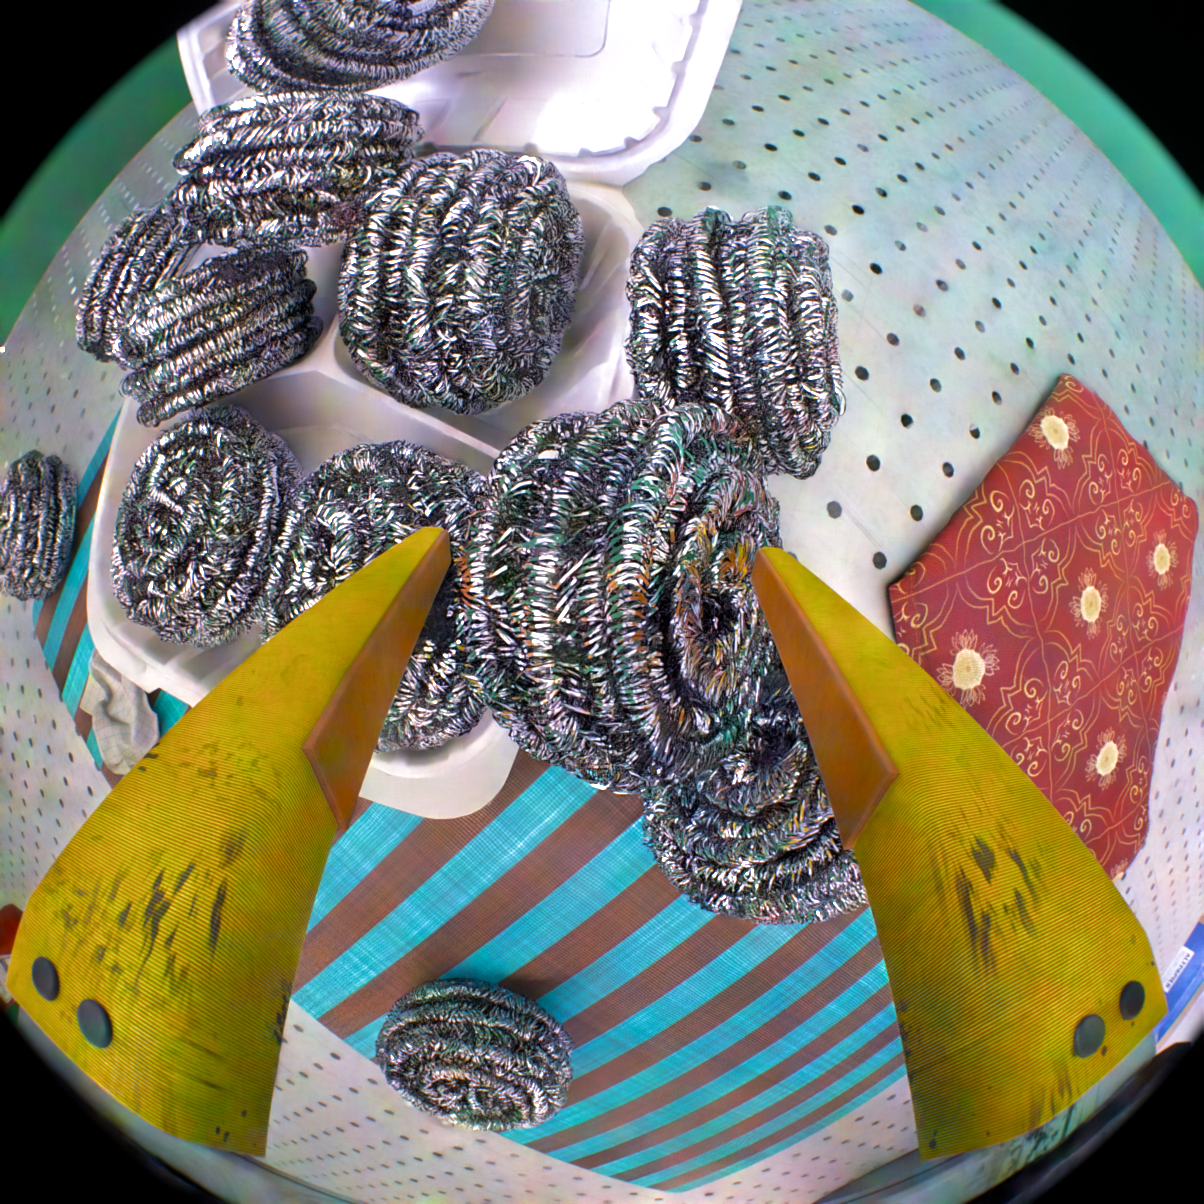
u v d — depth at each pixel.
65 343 0.167
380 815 0.177
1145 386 0.173
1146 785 0.156
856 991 0.181
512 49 0.099
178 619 0.124
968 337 0.172
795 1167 0.191
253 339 0.123
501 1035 0.149
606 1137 0.185
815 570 0.176
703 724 0.102
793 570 0.091
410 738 0.114
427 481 0.114
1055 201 0.167
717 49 0.077
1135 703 0.166
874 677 0.063
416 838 0.177
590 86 0.113
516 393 0.134
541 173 0.097
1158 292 0.169
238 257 0.103
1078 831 0.167
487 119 0.119
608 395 0.137
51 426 0.170
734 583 0.105
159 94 0.112
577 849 0.177
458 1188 0.193
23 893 0.183
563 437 0.107
